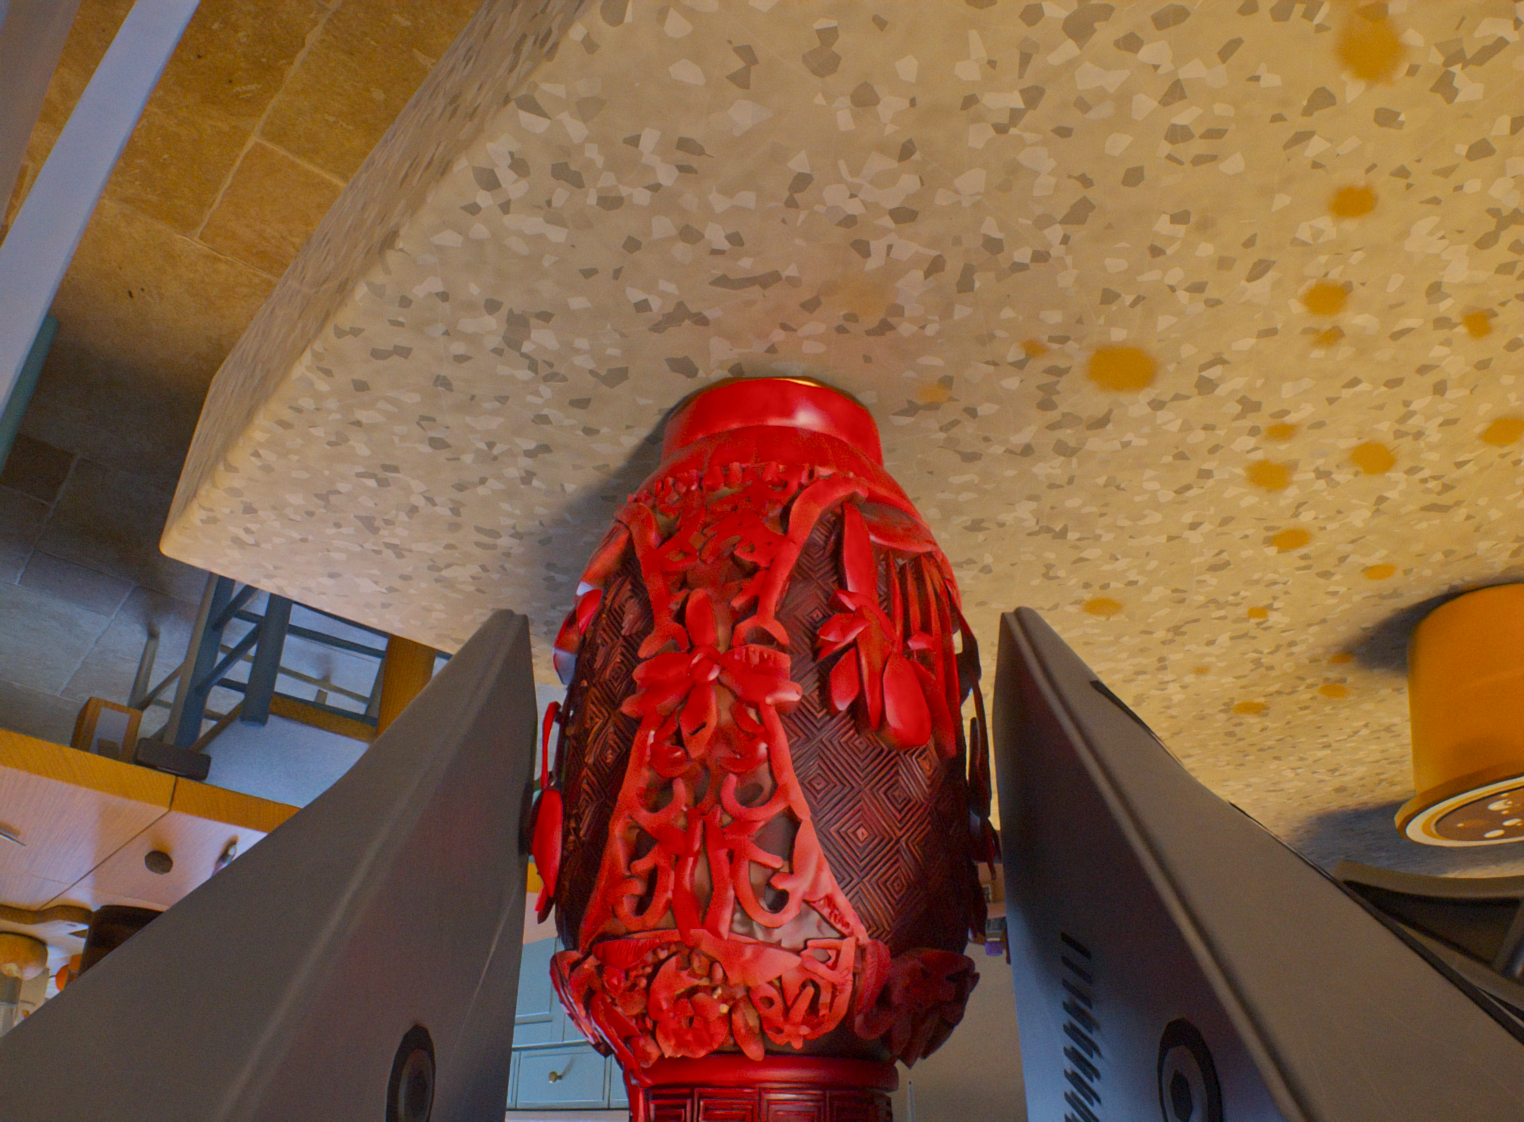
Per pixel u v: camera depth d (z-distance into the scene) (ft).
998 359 0.344
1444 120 0.254
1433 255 0.295
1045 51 0.246
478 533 0.444
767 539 0.292
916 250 0.304
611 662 0.297
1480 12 0.225
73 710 9.019
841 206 0.291
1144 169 0.276
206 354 4.920
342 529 0.442
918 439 0.383
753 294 0.321
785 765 0.260
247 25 3.414
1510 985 0.619
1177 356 0.340
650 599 0.291
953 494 0.413
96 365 4.975
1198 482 0.401
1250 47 0.241
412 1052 0.218
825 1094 0.256
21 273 1.248
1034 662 0.286
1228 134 0.264
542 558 0.461
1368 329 0.324
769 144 0.273
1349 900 0.193
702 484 0.308
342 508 0.428
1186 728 0.618
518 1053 10.068
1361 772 0.686
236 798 2.782
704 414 0.346
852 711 0.276
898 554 0.310
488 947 0.273
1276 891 0.197
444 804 0.241
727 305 0.326
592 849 0.276
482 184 0.285
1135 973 0.212
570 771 0.299
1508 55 0.234
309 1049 0.173
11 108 0.241
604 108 0.264
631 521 0.313
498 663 0.287
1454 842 0.483
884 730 0.272
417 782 0.234
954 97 0.259
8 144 0.297
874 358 0.346
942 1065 8.307
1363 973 0.176
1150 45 0.243
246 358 0.443
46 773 2.480
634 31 0.244
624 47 0.248
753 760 0.262
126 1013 0.168
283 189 4.060
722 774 0.263
